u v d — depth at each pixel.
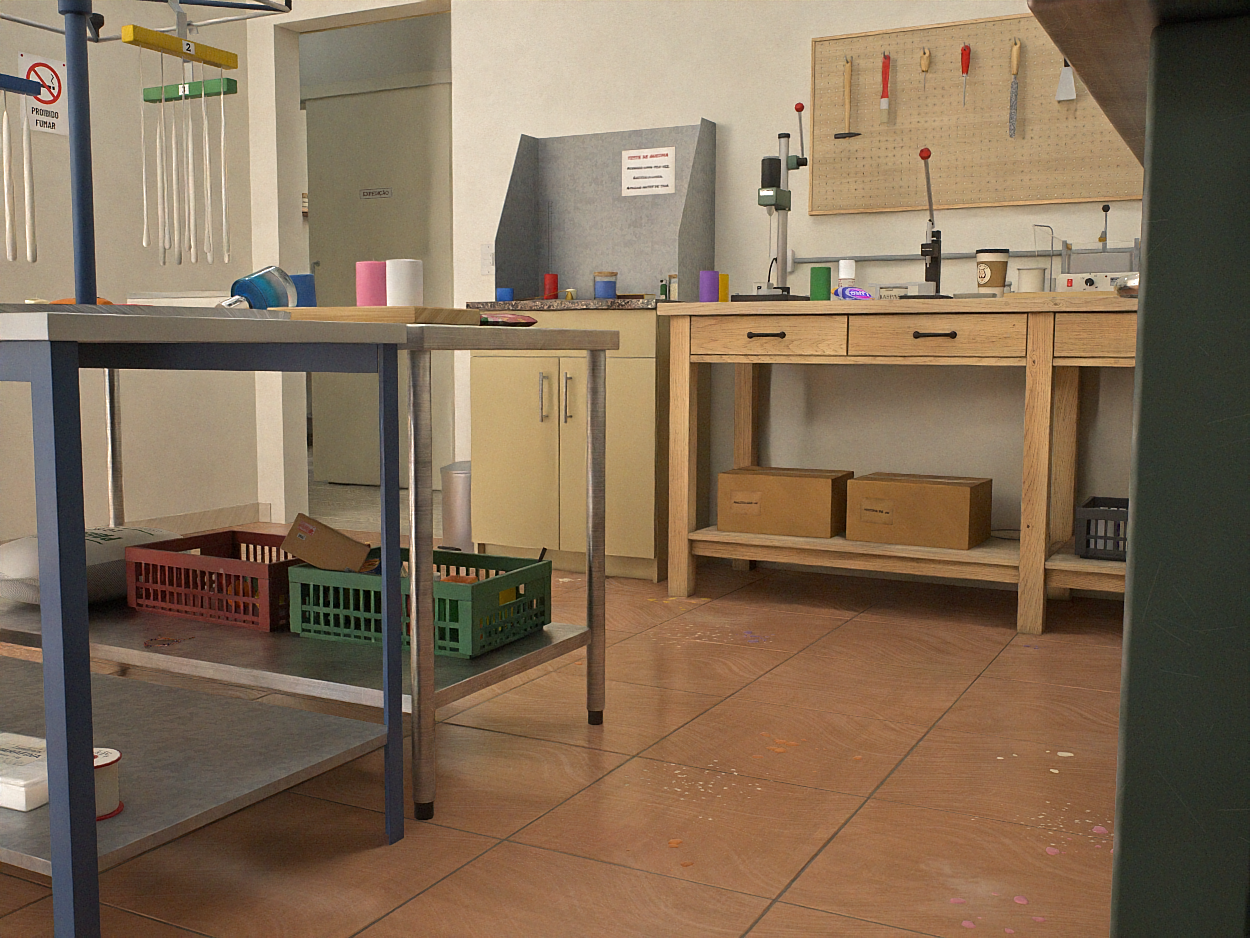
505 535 4.284
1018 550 3.494
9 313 1.346
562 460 4.152
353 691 2.072
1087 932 1.633
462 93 4.755
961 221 3.926
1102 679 2.886
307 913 1.679
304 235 9.541
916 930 1.638
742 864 1.844
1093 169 3.714
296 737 1.867
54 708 1.382
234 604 2.484
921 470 4.053
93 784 1.412
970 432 3.969
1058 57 3.733
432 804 2.018
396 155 6.515
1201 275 0.360
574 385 4.106
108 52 4.622
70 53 1.689
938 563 3.470
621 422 4.035
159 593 2.592
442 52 6.382
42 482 1.359
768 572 4.247
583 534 4.138
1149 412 0.370
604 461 2.474
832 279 4.138
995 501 3.951
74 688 1.382
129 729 1.902
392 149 6.524
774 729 2.497
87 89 1.705
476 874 1.805
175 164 1.902
